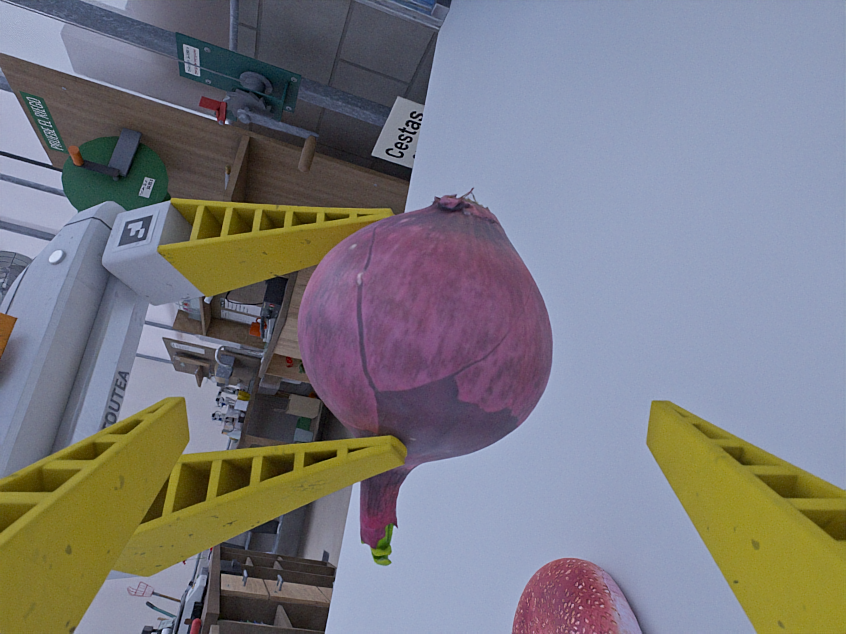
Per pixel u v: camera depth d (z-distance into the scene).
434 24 1.084
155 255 0.192
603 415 0.297
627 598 0.248
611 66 0.387
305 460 0.142
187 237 0.208
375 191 1.757
